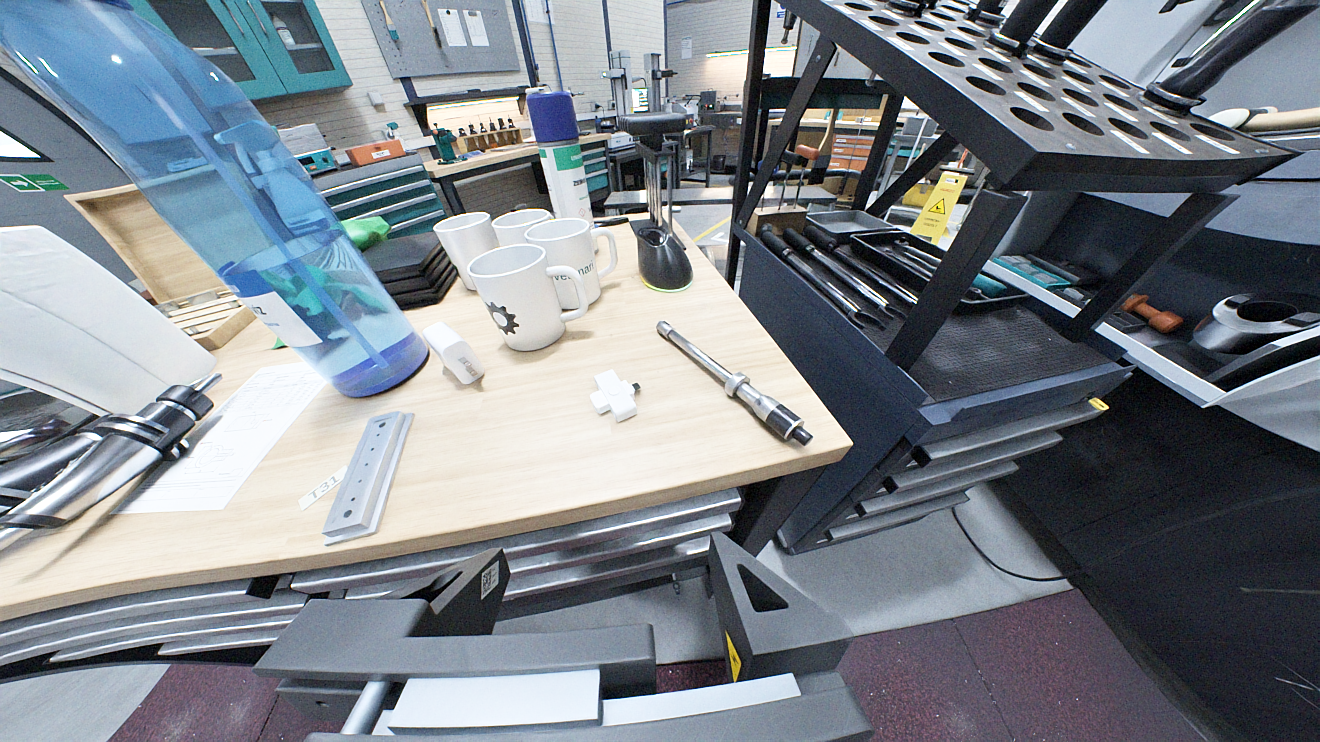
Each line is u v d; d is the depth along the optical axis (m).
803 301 0.591
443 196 2.340
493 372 0.320
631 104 2.880
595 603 0.891
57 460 0.202
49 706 0.681
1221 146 0.257
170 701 0.668
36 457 0.198
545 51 2.470
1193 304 0.508
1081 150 0.225
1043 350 0.440
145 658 0.372
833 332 0.519
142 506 0.215
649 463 0.234
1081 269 0.674
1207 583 0.525
